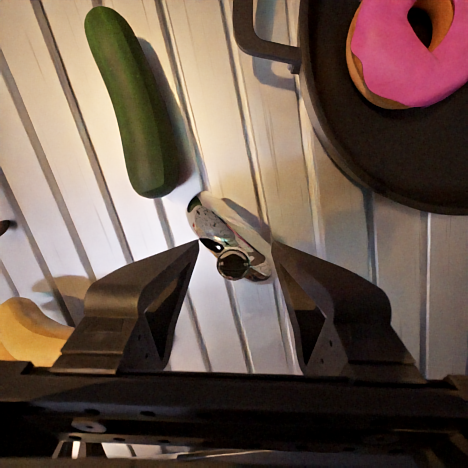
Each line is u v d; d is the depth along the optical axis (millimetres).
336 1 171
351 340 65
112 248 245
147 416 56
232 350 274
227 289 253
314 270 90
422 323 259
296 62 155
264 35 185
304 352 97
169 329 102
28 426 61
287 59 154
